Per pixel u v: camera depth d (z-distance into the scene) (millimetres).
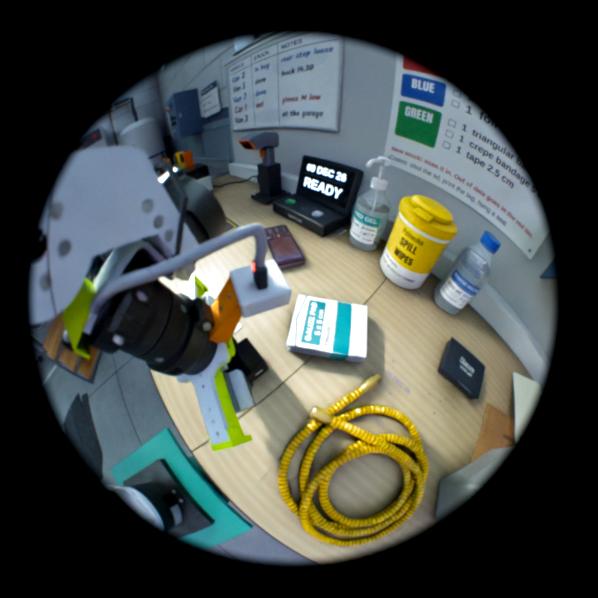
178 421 189
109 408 763
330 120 319
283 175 540
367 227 341
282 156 524
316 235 422
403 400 207
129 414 783
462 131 137
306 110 334
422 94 137
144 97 720
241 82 350
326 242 406
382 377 231
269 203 518
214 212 102
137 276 62
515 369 189
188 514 115
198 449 169
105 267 74
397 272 309
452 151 183
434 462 140
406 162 276
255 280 119
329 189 417
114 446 594
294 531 102
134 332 66
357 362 247
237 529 119
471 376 195
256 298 116
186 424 188
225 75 379
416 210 213
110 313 60
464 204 232
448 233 205
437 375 222
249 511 121
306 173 441
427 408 194
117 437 648
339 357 236
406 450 163
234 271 130
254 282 124
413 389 215
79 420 584
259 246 97
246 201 547
